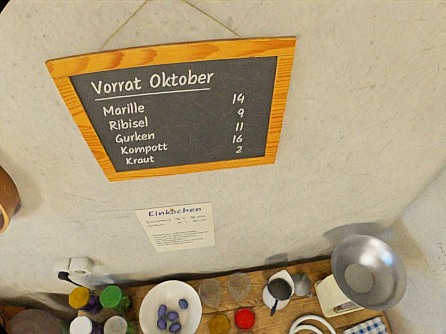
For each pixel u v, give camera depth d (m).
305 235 0.913
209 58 0.353
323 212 0.794
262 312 0.936
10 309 1.096
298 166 0.593
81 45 0.319
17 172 0.473
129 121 0.418
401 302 0.927
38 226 0.632
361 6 0.330
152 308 0.923
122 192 0.572
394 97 0.470
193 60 0.352
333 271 0.747
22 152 0.438
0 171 0.448
